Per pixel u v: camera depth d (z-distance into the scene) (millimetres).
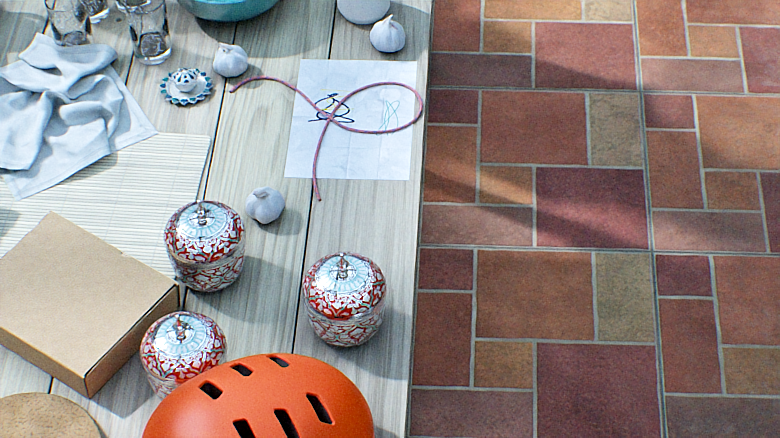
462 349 2904
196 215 1961
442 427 2787
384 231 2074
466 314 2959
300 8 2385
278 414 1698
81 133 2179
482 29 3509
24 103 2250
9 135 2192
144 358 1837
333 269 1897
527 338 2919
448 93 3369
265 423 1671
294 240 2067
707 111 3314
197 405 1685
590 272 3021
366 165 2156
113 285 1949
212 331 1847
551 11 3544
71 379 1889
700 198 3145
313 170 2146
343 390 1749
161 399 1875
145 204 2113
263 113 2231
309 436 1685
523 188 3175
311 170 2152
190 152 2177
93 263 1974
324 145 2184
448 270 3034
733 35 3476
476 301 2981
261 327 1970
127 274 1960
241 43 2334
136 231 2080
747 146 3241
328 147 2181
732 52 3438
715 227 3092
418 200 2111
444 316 2957
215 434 1659
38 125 2179
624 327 2929
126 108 2243
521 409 2809
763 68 3401
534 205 3145
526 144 3260
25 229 2087
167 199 2118
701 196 3149
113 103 2213
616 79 3387
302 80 2275
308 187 2131
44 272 1968
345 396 1744
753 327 2920
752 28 3491
